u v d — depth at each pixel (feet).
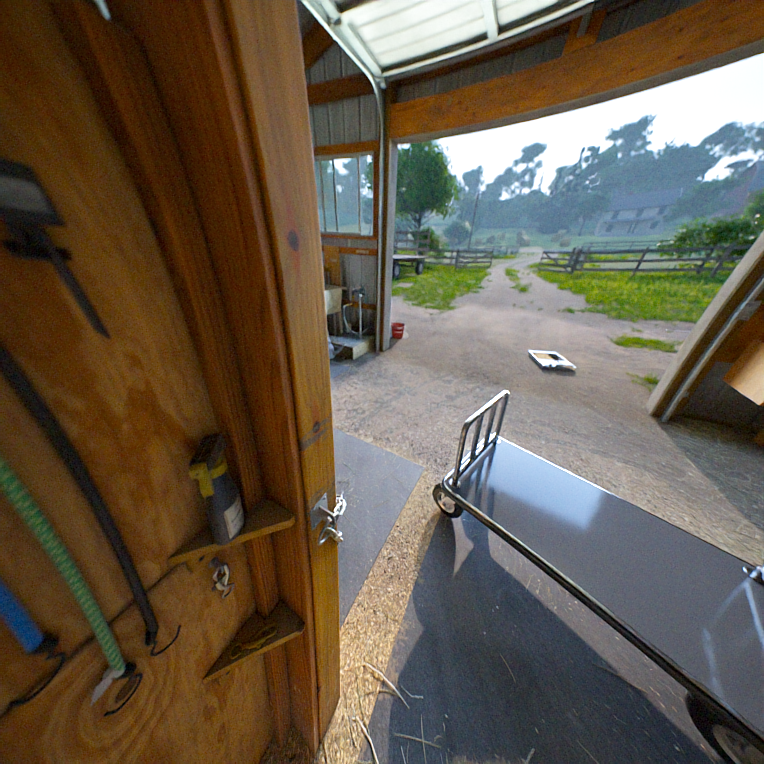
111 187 1.104
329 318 15.100
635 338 16.510
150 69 1.063
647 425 8.686
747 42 6.644
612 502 4.814
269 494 1.917
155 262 1.232
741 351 8.166
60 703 1.458
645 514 4.684
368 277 12.925
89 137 1.056
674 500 6.250
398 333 15.133
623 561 3.990
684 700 3.577
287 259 1.234
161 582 1.639
